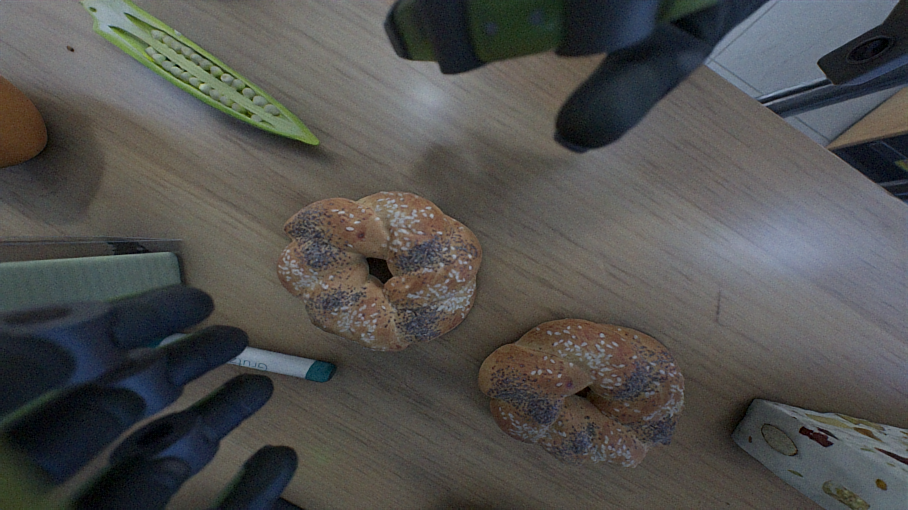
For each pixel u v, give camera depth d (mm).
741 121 105
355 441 146
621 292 121
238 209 124
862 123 851
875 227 110
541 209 116
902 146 768
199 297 59
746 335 122
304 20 107
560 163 112
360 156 116
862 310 117
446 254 97
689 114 106
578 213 116
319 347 136
